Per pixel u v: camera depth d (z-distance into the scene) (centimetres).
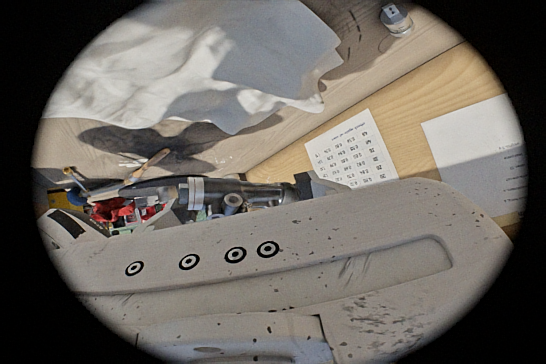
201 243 8.5
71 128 25.7
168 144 41.6
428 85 32.0
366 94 40.4
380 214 8.1
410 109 35.3
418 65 32.2
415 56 29.2
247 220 9.3
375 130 41.5
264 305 5.9
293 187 15.2
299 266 6.8
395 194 8.9
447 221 7.0
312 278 6.4
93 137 30.2
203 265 7.4
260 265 7.0
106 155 38.2
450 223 6.9
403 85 35.2
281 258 7.1
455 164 31.2
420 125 34.5
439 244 6.5
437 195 8.3
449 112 30.4
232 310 5.9
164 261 7.9
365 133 43.4
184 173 68.1
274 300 6.0
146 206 664.6
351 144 46.7
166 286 6.8
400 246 6.8
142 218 671.9
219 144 49.3
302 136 59.3
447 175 32.5
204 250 8.1
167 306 6.3
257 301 6.0
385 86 37.9
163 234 9.4
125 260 8.2
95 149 34.3
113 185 55.5
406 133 36.8
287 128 49.7
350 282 6.0
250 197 13.6
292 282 6.4
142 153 42.5
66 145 29.5
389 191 9.2
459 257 5.6
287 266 6.8
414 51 27.7
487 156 27.3
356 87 36.4
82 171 42.3
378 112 40.2
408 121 36.0
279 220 8.9
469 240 6.0
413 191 8.9
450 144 31.3
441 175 33.2
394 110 37.6
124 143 35.6
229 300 6.2
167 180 68.5
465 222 6.7
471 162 29.3
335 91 36.3
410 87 34.4
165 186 77.1
